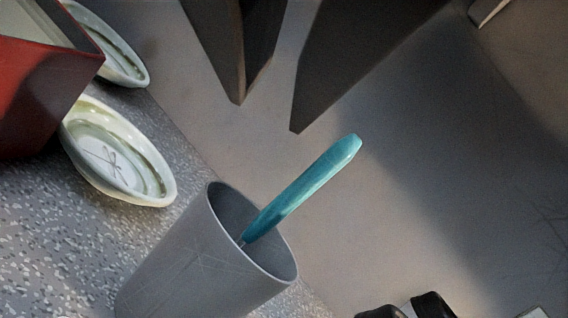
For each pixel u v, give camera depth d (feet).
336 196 1.557
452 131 1.394
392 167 1.476
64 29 0.828
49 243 0.806
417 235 1.512
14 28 0.788
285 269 0.825
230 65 0.190
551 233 1.390
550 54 1.266
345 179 1.532
